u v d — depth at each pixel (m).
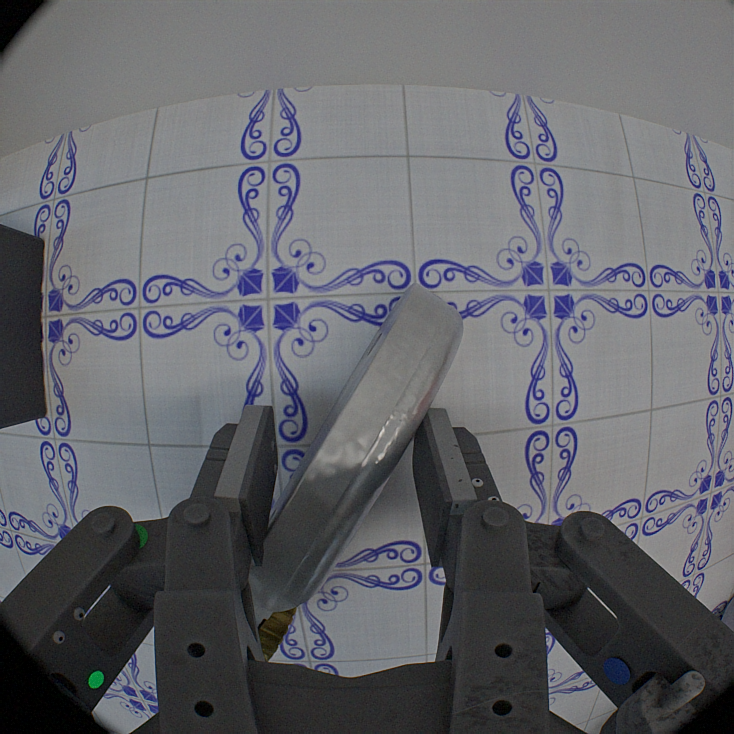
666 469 0.147
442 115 0.138
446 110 0.138
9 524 0.118
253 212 0.131
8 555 0.117
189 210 0.129
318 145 0.133
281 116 0.132
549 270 0.141
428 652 0.136
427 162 0.137
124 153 0.126
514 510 0.076
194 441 0.129
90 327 0.125
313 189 0.133
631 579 0.057
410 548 0.136
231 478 0.080
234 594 0.051
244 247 0.131
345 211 0.134
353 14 0.095
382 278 0.135
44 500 0.121
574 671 0.144
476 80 0.133
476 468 0.095
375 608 0.134
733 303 0.152
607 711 0.147
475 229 0.138
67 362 0.123
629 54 0.103
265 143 0.131
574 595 0.069
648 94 0.126
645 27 0.086
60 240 0.123
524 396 0.140
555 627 0.069
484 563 0.064
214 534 0.065
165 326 0.128
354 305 0.134
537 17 0.093
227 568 0.058
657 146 0.148
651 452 0.146
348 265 0.134
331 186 0.134
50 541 0.120
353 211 0.134
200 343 0.129
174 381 0.128
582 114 0.144
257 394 0.131
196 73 0.112
